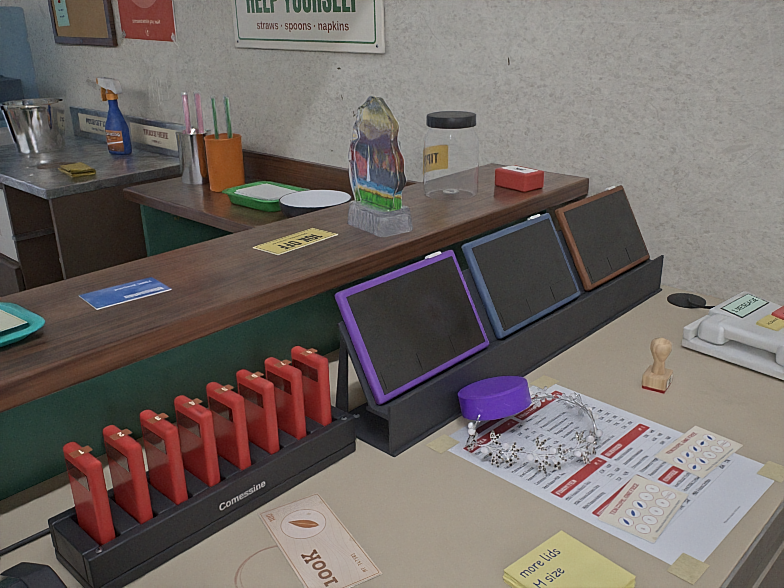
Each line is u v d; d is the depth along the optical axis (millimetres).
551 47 1314
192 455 719
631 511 726
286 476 761
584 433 858
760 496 744
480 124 1464
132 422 859
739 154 1147
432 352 884
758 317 1062
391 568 662
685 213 1231
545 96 1349
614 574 632
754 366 980
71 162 2198
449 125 1158
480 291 973
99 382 817
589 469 793
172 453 669
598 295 1101
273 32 1789
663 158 1231
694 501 739
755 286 1186
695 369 998
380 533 706
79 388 801
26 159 2259
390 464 810
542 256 1064
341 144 1753
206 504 692
